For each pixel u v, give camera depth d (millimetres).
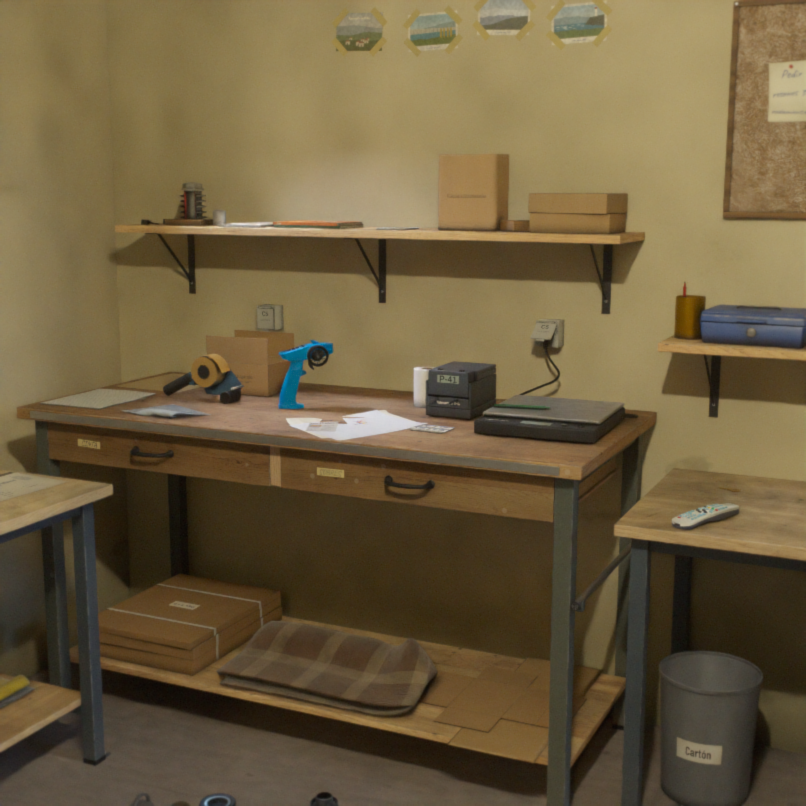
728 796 2863
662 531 2605
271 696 3135
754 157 2951
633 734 2758
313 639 3324
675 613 3176
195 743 3212
